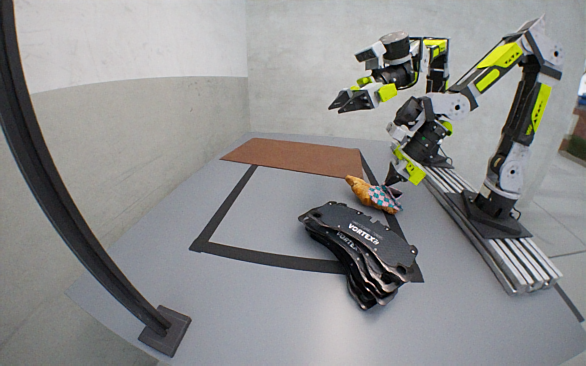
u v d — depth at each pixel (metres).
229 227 0.405
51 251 0.293
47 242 0.286
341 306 0.244
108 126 0.459
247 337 0.206
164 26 0.590
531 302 0.161
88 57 0.350
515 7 0.740
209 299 0.253
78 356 0.286
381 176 0.620
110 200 0.485
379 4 1.103
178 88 0.756
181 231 0.386
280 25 1.328
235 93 1.369
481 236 0.284
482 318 0.177
